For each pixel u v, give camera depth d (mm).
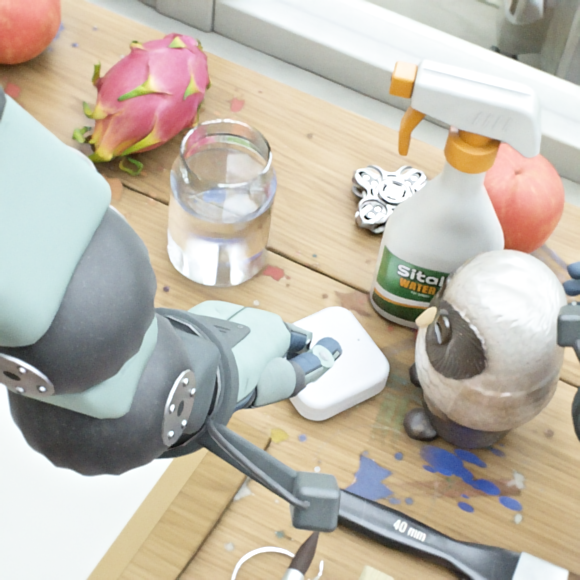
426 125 1148
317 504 518
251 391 609
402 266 902
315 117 1071
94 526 829
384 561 845
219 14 1169
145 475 854
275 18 1150
